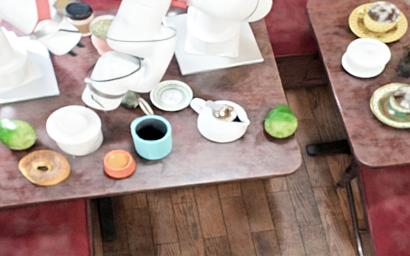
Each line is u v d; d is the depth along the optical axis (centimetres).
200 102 151.5
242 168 152.9
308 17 175.6
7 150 151.6
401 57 169.9
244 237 210.1
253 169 152.9
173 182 150.2
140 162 152.1
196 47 163.6
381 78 166.6
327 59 168.4
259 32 171.1
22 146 147.1
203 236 209.5
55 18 124.0
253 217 213.4
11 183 148.0
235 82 163.6
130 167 146.3
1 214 167.8
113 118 157.0
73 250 165.7
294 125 152.2
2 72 151.0
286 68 213.5
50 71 160.4
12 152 151.4
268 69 166.0
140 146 145.3
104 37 155.3
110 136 154.7
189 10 162.3
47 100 158.2
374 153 156.7
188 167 152.2
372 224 178.2
